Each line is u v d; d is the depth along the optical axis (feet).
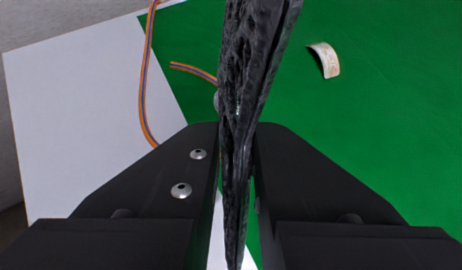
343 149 1.271
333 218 0.192
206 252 0.234
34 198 1.122
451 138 1.318
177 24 1.601
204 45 1.533
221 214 1.121
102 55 1.479
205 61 1.480
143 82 1.363
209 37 1.562
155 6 1.578
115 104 1.341
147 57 1.441
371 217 0.194
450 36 1.638
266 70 0.164
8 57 1.450
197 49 1.517
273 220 0.190
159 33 1.563
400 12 1.720
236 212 0.321
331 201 0.211
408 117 1.364
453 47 1.597
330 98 1.399
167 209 0.202
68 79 1.399
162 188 0.228
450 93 1.442
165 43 1.530
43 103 1.329
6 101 2.114
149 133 1.237
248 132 0.263
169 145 0.310
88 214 0.197
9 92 1.351
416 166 1.245
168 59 1.478
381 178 1.212
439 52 1.575
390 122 1.347
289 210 0.200
